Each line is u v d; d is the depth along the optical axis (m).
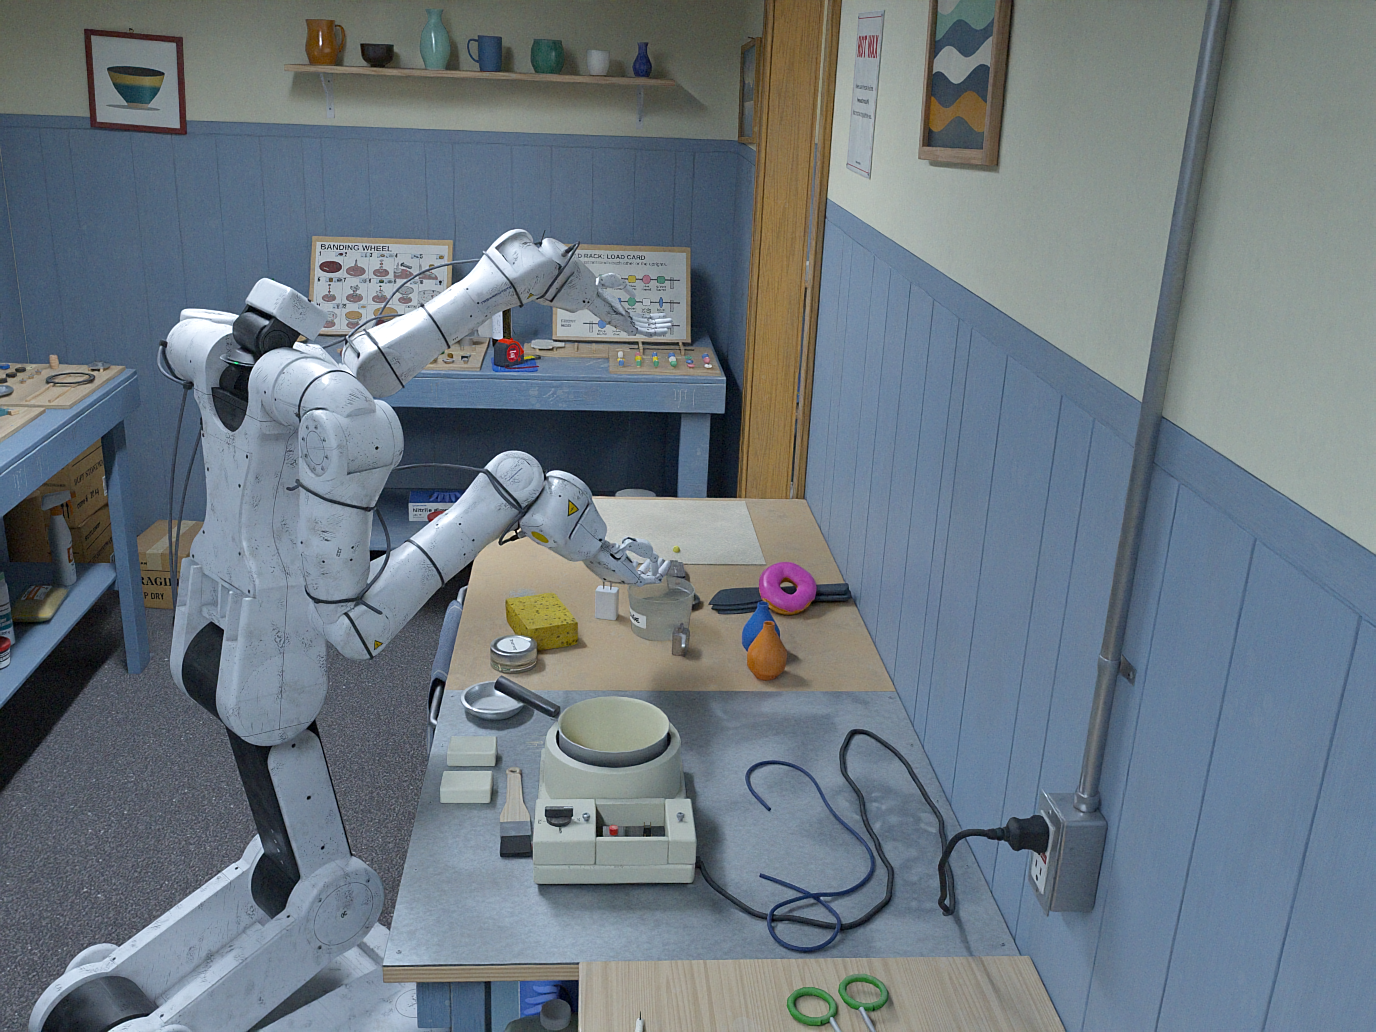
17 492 2.869
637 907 1.477
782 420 3.843
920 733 1.867
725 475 4.506
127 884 2.871
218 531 1.821
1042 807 1.238
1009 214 1.506
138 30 4.022
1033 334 1.419
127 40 4.020
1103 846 1.205
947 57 1.746
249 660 1.787
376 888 2.067
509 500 1.812
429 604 4.352
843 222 2.486
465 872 1.526
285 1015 2.094
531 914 1.458
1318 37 0.871
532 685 1.976
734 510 2.753
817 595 2.304
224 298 4.318
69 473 4.043
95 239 4.225
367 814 3.166
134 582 3.735
